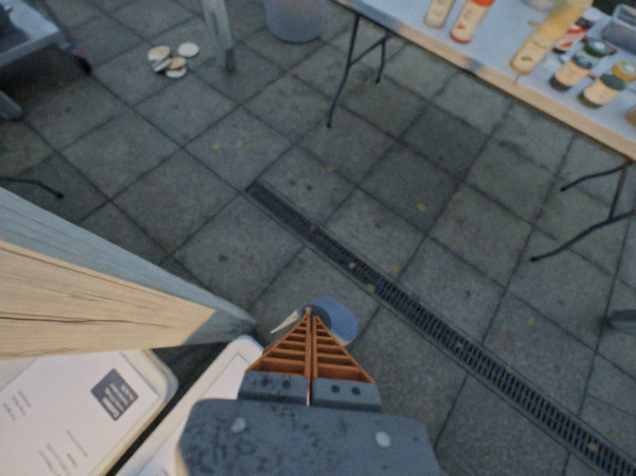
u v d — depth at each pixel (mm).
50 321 200
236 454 88
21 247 149
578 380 1181
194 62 1831
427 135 1723
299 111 1721
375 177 1551
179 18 2019
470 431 1069
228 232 1337
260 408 106
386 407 1080
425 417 1076
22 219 173
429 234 1424
